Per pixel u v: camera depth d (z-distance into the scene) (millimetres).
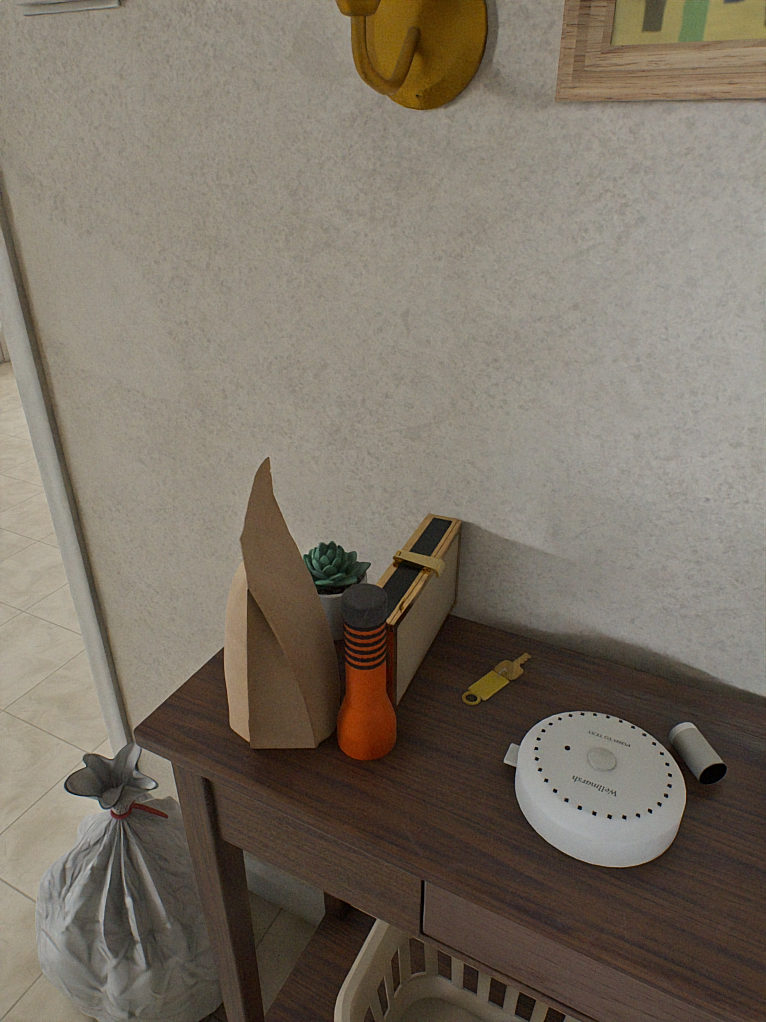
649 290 587
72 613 2122
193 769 632
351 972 913
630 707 676
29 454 3153
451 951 605
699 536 657
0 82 809
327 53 626
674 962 470
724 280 559
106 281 865
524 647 754
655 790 543
